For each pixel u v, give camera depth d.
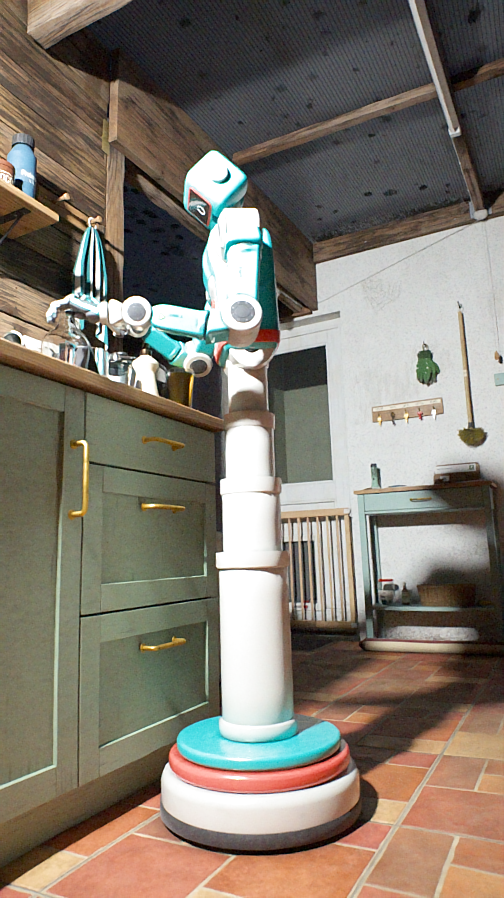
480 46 2.395
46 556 1.116
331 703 2.104
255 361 1.323
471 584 3.280
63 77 2.038
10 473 1.063
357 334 3.868
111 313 1.167
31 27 1.863
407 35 2.318
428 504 3.251
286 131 2.876
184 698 1.449
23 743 1.020
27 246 1.817
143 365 1.548
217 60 2.394
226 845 1.032
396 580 3.525
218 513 4.141
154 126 2.449
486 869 0.960
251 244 1.236
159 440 1.398
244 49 2.344
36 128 1.897
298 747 1.135
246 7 2.146
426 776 1.380
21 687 1.032
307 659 2.988
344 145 3.013
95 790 1.221
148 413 1.432
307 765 1.110
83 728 1.137
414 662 2.825
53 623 1.113
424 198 3.575
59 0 1.818
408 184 3.411
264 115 2.750
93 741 1.156
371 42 2.344
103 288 2.029
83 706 1.144
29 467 1.103
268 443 1.322
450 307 3.622
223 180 1.385
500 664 2.709
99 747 1.173
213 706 1.543
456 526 3.419
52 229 1.918
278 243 3.514
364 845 1.051
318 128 2.813
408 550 3.520
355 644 3.434
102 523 1.259
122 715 1.249
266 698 1.191
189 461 1.568
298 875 0.957
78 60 2.117
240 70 2.457
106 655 1.227
